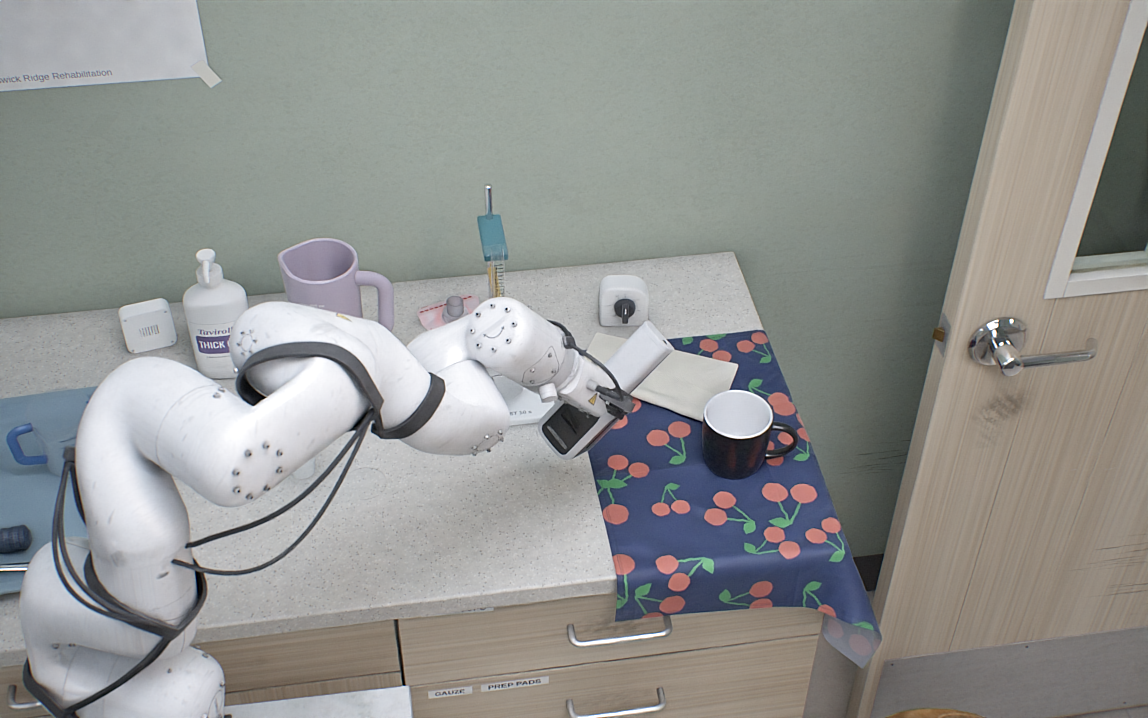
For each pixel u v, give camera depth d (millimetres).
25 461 1897
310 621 1778
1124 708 2769
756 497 1920
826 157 2217
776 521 1889
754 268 2344
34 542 1842
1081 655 2602
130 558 1237
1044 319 2009
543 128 2098
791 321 2437
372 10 1929
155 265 2148
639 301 2136
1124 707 2752
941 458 2173
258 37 1928
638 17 2002
